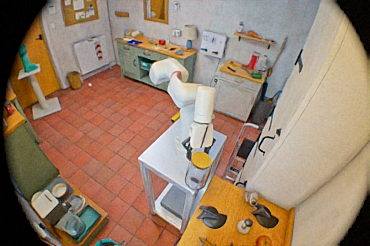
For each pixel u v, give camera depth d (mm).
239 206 818
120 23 3163
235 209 805
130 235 1401
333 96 439
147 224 1490
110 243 1302
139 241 1374
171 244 1387
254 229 738
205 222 736
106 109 2634
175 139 1033
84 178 1742
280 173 703
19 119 1107
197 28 2556
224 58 2641
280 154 647
